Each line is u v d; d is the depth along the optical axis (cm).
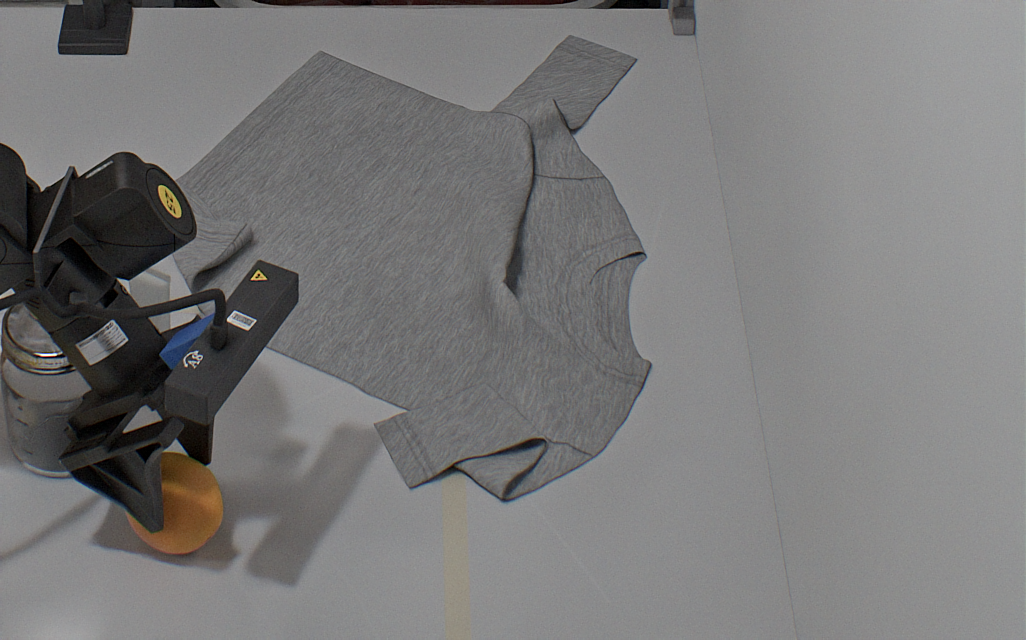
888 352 123.9
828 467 140.5
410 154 190.6
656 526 158.6
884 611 124.2
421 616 152.9
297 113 195.3
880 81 126.4
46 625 152.9
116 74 200.5
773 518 158.8
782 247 157.6
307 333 174.2
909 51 119.4
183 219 147.3
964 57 107.9
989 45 103.3
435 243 181.9
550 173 188.4
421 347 172.7
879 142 126.6
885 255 124.9
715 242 181.6
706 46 195.6
